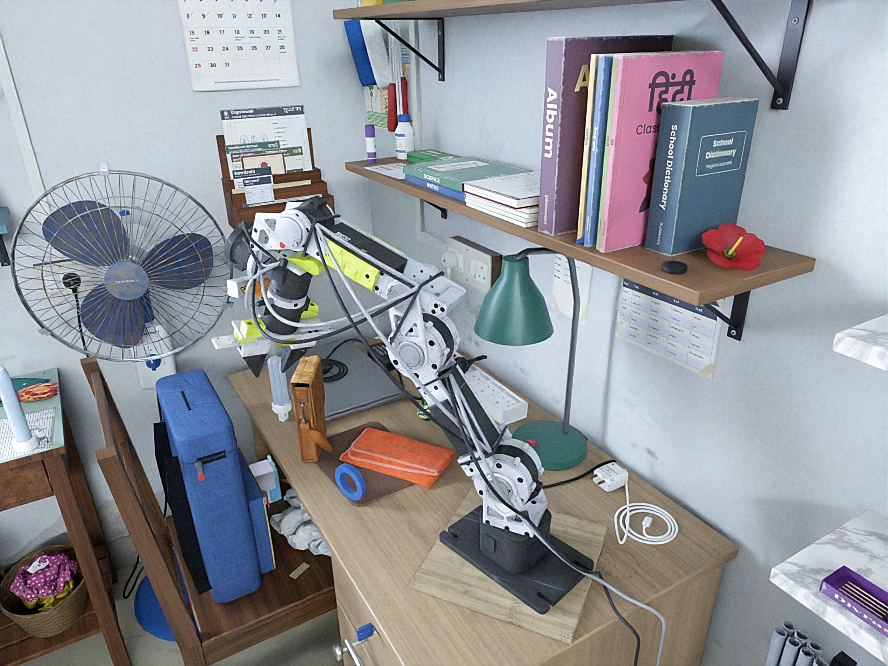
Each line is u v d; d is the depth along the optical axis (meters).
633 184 0.828
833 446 0.852
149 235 1.512
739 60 0.841
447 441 1.279
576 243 0.876
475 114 1.385
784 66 0.788
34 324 1.629
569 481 1.152
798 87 0.784
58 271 1.582
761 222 0.867
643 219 0.861
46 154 1.512
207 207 1.740
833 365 0.826
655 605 0.952
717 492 1.043
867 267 0.763
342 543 1.026
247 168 1.733
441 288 0.883
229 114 1.679
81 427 1.781
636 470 1.201
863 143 0.736
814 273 0.820
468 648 0.846
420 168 1.248
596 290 1.181
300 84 1.747
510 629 0.871
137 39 1.521
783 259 0.809
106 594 1.536
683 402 1.061
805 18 0.755
